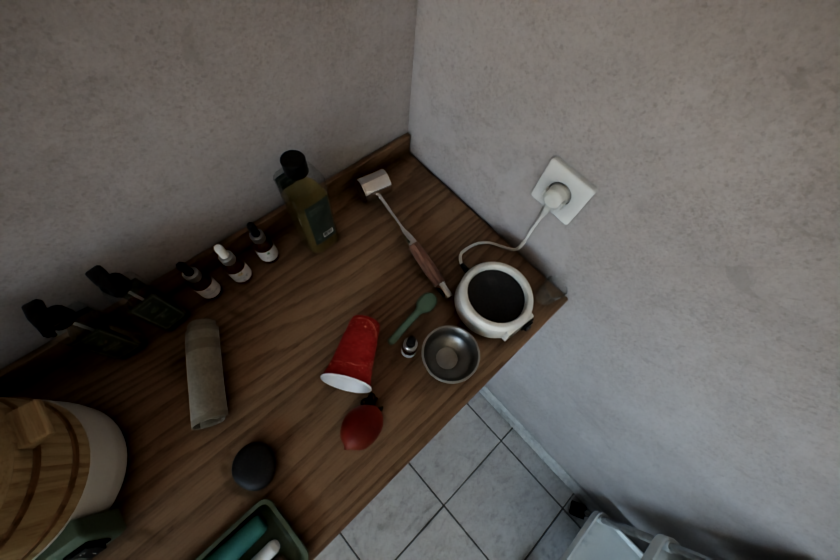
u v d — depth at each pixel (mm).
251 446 476
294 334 561
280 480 480
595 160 438
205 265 565
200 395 469
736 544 735
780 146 302
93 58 302
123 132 358
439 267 638
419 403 540
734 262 389
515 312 573
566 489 1301
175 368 522
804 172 300
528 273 653
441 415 536
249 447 475
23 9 257
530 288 580
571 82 401
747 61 285
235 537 427
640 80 349
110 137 354
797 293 361
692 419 599
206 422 469
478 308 569
